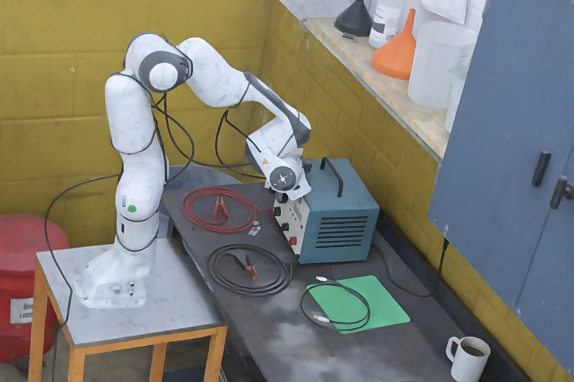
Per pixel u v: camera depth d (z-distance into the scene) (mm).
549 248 2154
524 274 2230
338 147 3532
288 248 3129
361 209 3007
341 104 3489
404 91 2810
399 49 2868
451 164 2435
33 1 3518
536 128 2158
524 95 2183
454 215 2442
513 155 2232
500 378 2797
